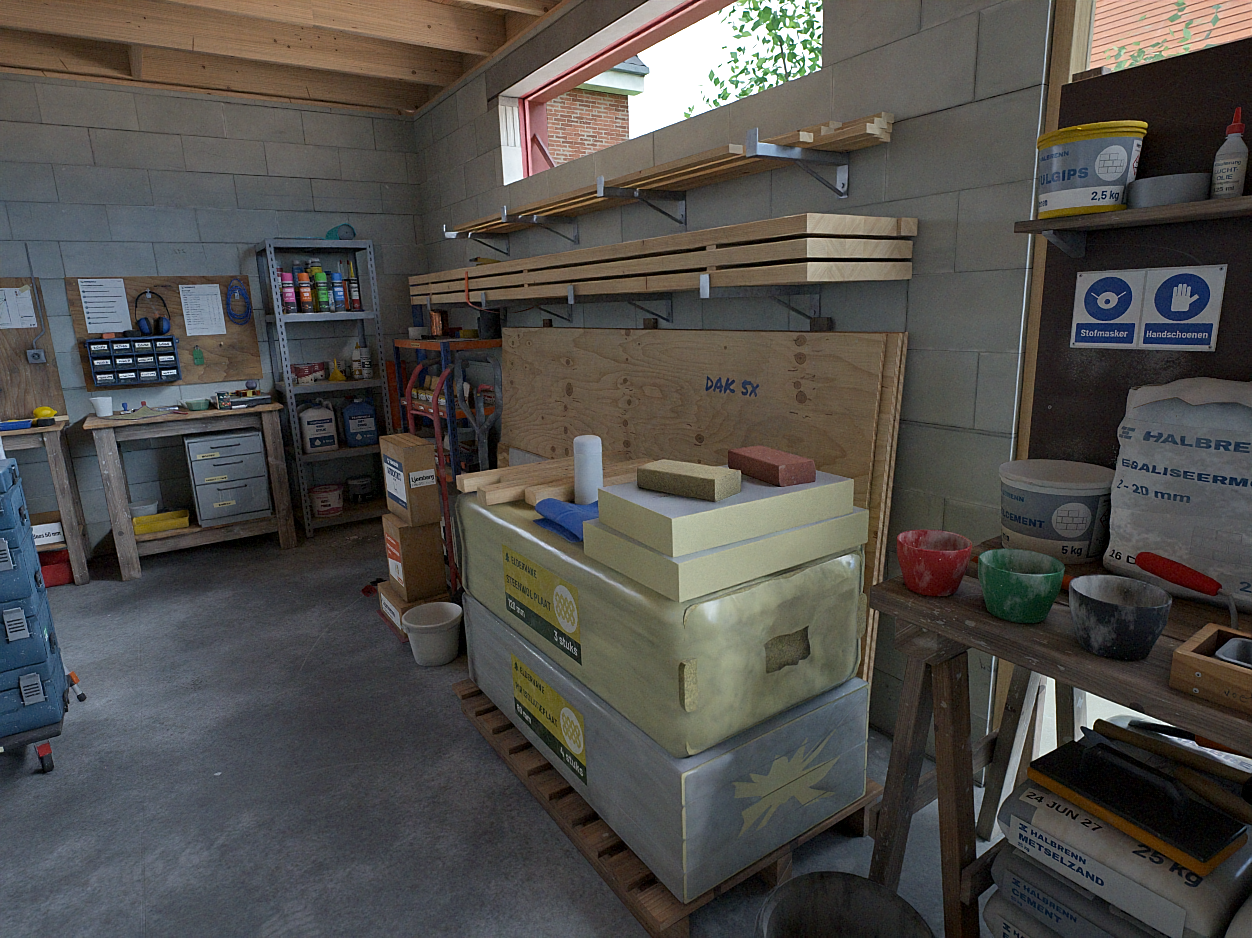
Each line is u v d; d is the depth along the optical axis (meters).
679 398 2.673
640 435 2.898
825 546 1.607
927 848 1.811
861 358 1.989
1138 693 1.020
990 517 1.878
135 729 2.473
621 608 1.546
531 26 3.419
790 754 1.639
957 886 1.387
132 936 1.642
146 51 3.979
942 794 1.383
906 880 1.715
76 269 4.015
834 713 1.706
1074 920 1.198
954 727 1.345
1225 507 1.202
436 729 2.405
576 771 1.861
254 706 2.590
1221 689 0.956
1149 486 1.284
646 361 2.831
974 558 1.424
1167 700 0.990
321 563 4.048
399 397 4.570
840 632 1.660
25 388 3.964
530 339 3.650
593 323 3.357
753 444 2.364
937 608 1.281
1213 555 1.221
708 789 1.506
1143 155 1.416
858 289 2.110
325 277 4.370
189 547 4.420
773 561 1.520
